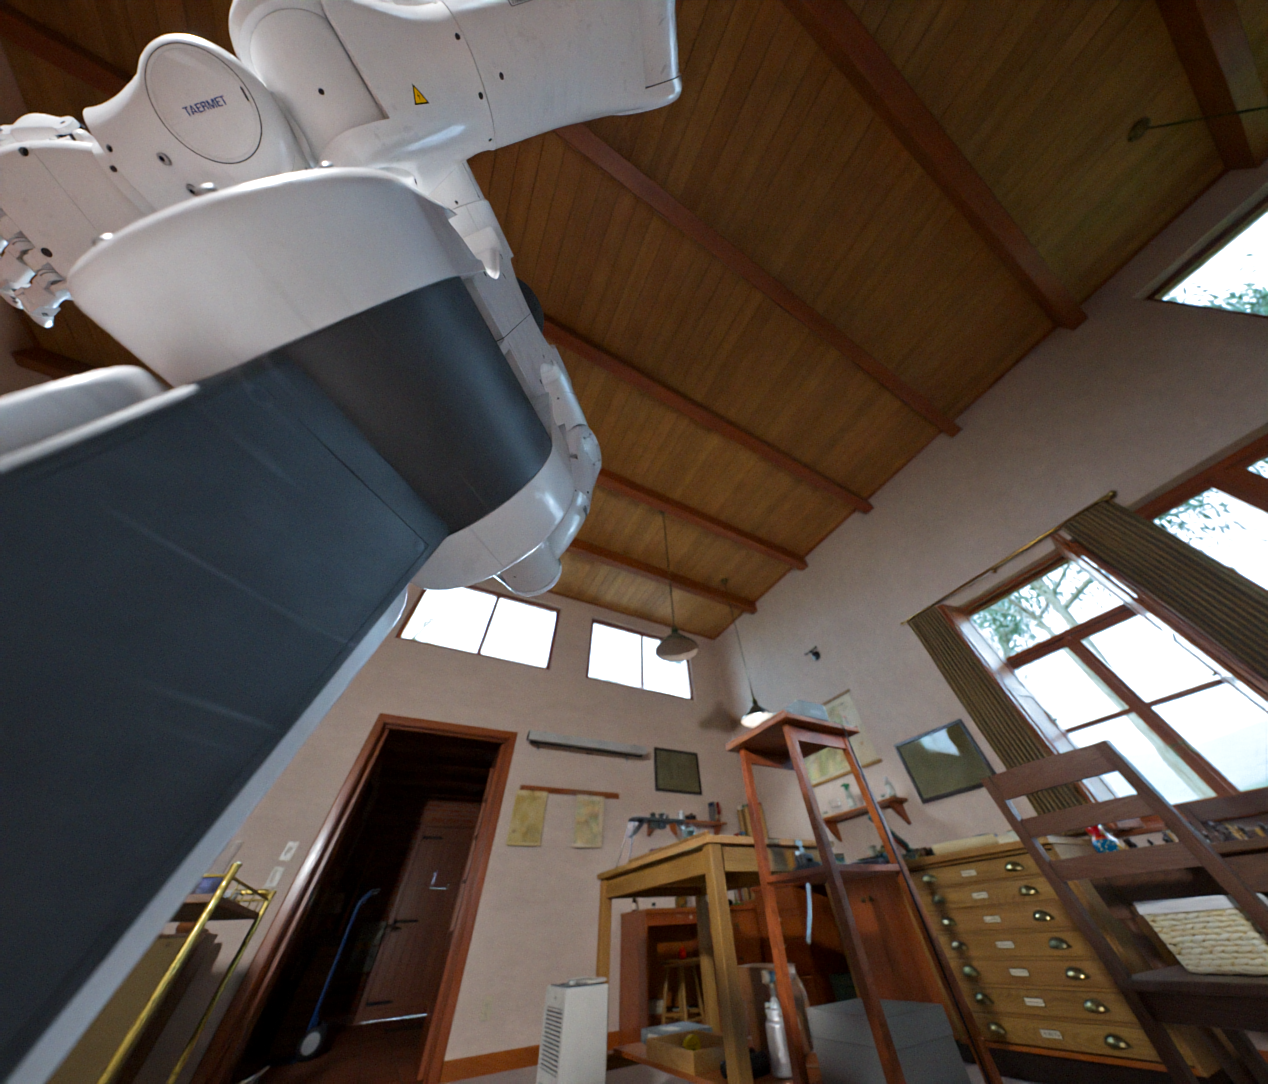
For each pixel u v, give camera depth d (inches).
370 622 6.88
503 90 11.99
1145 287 115.59
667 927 139.26
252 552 5.45
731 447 161.13
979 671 118.12
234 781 5.04
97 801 4.06
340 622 6.42
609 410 147.12
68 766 3.92
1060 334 132.13
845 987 106.53
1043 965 73.75
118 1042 71.93
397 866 236.38
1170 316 108.24
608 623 228.57
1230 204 104.75
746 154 100.60
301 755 122.43
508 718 161.75
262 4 9.39
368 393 6.80
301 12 9.81
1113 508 103.68
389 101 10.66
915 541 155.09
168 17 81.64
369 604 6.89
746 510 185.75
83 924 3.91
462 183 18.00
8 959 3.53
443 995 108.22
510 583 21.00
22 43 78.60
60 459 4.06
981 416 147.58
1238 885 34.44
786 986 46.24
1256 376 91.06
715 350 134.00
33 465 3.91
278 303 5.74
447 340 7.50
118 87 83.11
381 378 6.81
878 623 157.88
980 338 135.83
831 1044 42.11
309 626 6.00
